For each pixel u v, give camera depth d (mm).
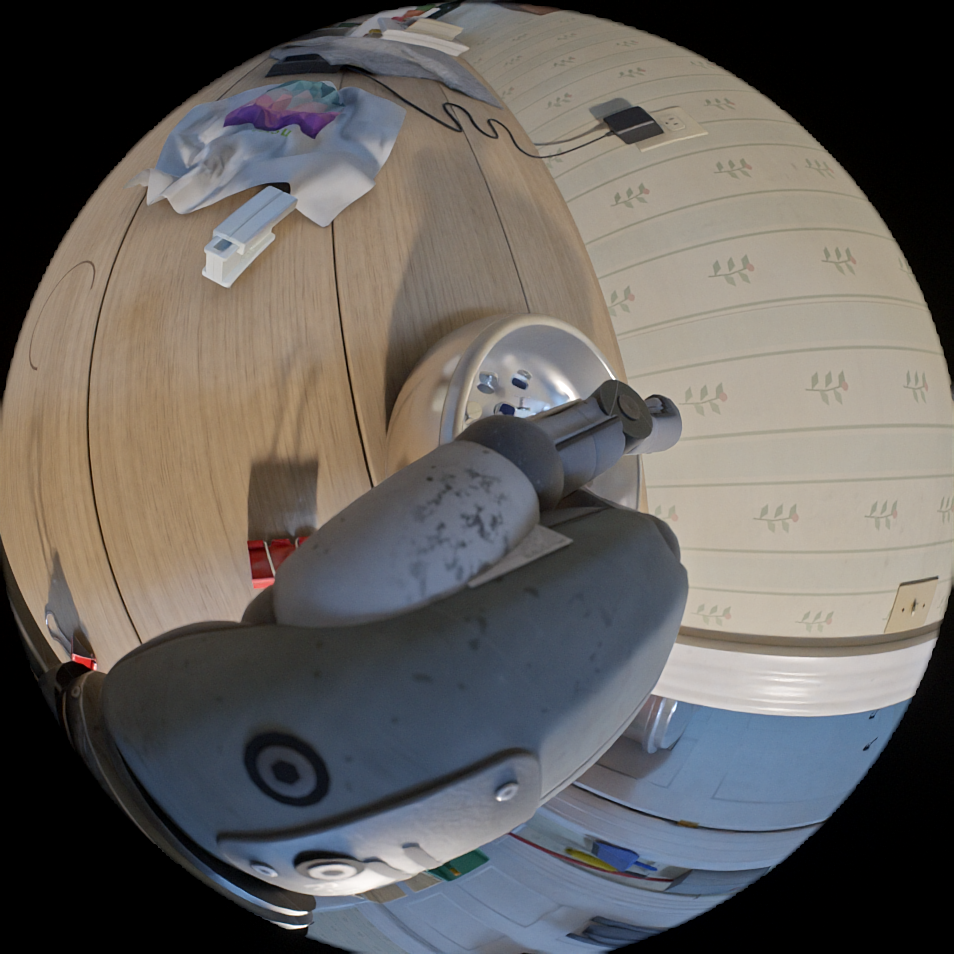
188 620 99
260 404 127
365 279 158
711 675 324
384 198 160
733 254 206
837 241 79
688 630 365
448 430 122
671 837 434
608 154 243
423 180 178
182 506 103
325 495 147
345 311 152
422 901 533
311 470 143
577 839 748
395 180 163
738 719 826
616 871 518
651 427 74
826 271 118
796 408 212
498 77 239
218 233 71
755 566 281
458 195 199
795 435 220
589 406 71
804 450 214
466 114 207
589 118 219
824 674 173
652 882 367
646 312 316
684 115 119
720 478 303
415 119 166
